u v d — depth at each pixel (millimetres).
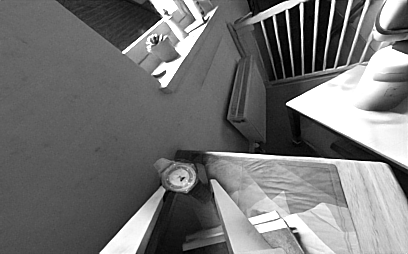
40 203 184
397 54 257
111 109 270
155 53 456
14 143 173
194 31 621
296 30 2735
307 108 478
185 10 753
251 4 1835
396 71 264
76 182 216
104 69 269
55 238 191
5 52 176
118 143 273
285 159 245
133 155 295
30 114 186
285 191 215
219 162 303
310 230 177
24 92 185
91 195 229
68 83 222
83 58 243
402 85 286
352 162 200
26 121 183
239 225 93
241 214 105
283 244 159
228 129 728
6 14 180
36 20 202
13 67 180
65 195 204
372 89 324
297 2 742
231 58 910
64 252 197
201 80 563
